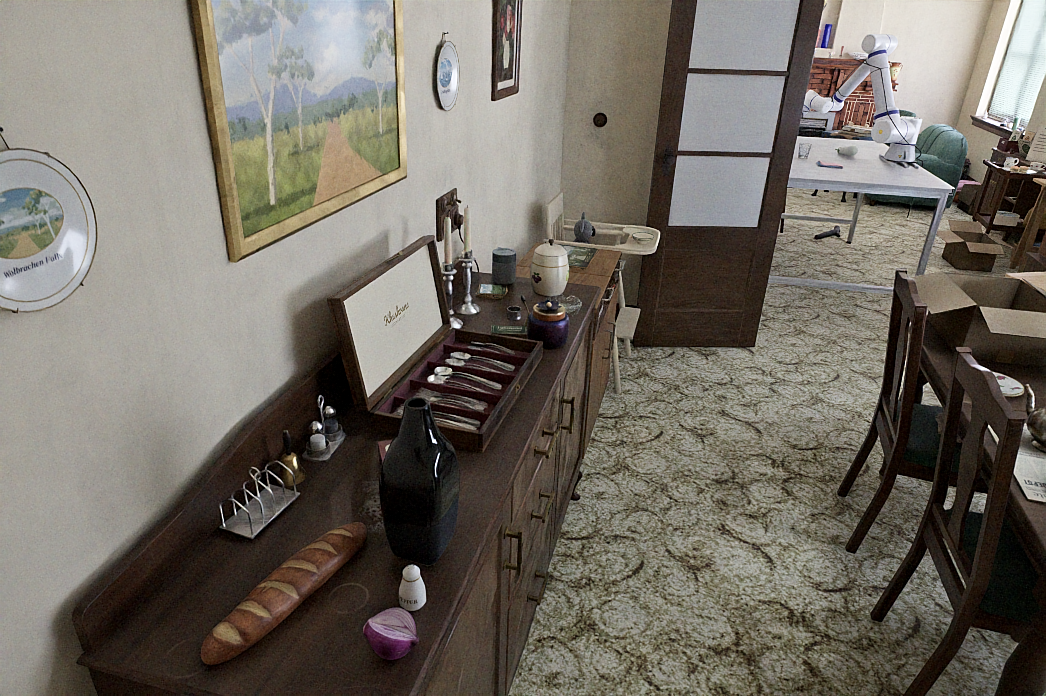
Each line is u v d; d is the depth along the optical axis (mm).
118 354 1039
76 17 893
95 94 937
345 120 1574
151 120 1037
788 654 2177
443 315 1958
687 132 3629
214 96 1132
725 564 2528
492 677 1611
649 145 3941
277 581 1085
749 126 3633
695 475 3015
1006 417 1570
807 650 2193
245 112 1230
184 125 1104
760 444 3253
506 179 2989
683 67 3469
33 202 864
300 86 1382
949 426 1967
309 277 1536
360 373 1517
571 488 2562
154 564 1117
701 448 3207
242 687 972
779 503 2858
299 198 1440
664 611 2318
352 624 1077
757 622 2289
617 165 4034
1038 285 3075
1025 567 1870
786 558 2566
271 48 1273
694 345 4173
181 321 1161
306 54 1385
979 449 1758
